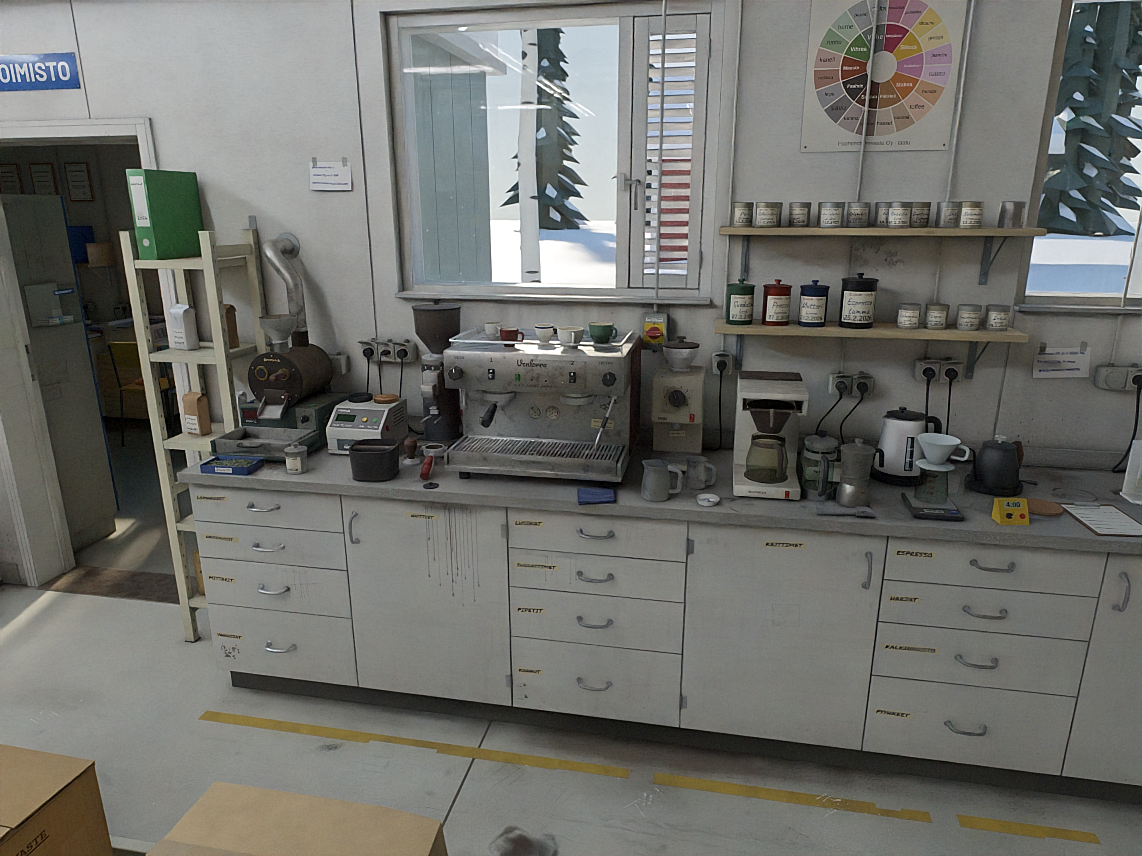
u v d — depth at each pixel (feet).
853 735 7.825
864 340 8.662
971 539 6.887
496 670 8.469
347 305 9.790
